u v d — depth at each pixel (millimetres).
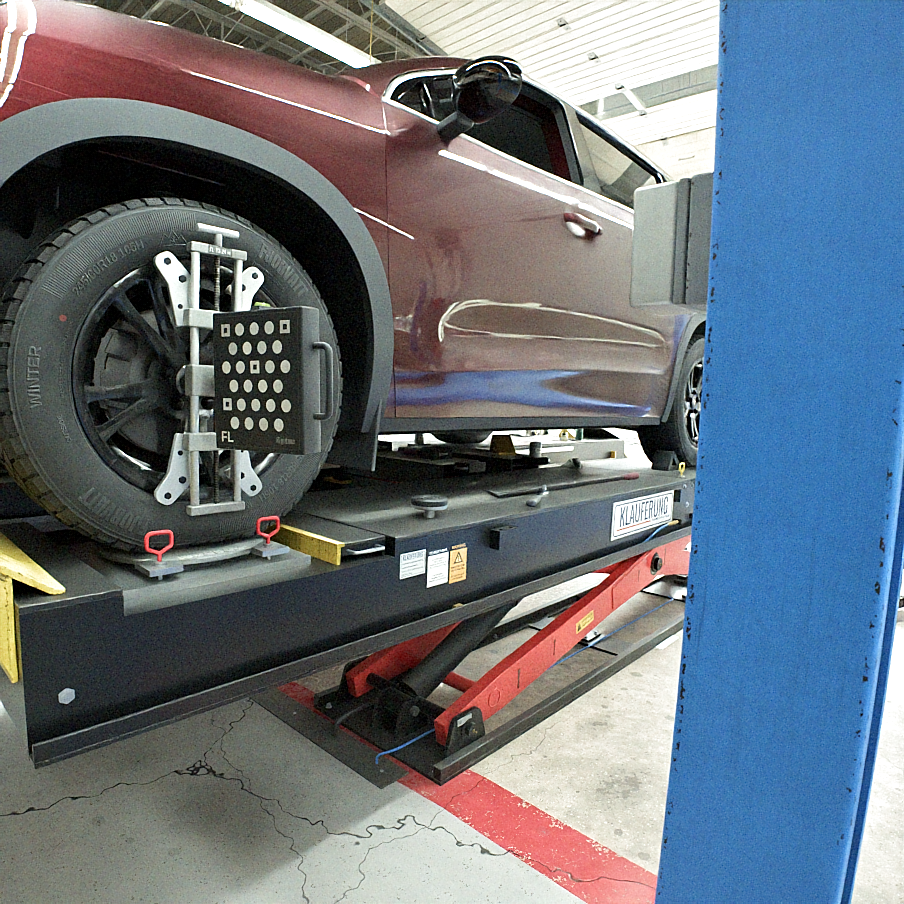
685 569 3266
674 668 2523
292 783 1678
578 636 2337
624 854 1444
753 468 489
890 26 407
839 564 449
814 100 444
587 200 2304
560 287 2144
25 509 2206
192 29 7020
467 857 1423
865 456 435
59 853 1346
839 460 447
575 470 2986
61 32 999
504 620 2886
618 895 1312
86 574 1059
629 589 2622
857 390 437
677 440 3098
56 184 1399
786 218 463
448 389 1782
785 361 470
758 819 493
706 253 543
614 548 2290
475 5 4943
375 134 1512
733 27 480
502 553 1769
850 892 545
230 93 1220
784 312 468
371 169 1492
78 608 946
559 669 2489
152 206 1134
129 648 1011
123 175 1509
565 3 4787
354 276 1549
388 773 1740
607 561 2185
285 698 2151
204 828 1474
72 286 1041
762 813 491
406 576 1487
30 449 1019
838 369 445
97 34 1046
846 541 445
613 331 2483
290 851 1415
